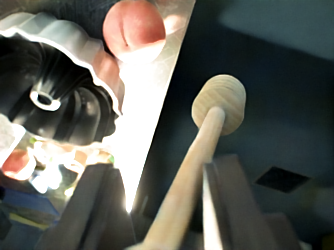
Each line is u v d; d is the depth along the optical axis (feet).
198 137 0.271
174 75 5.220
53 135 1.834
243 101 0.370
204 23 4.296
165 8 1.287
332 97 4.814
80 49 1.301
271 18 4.010
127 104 1.863
